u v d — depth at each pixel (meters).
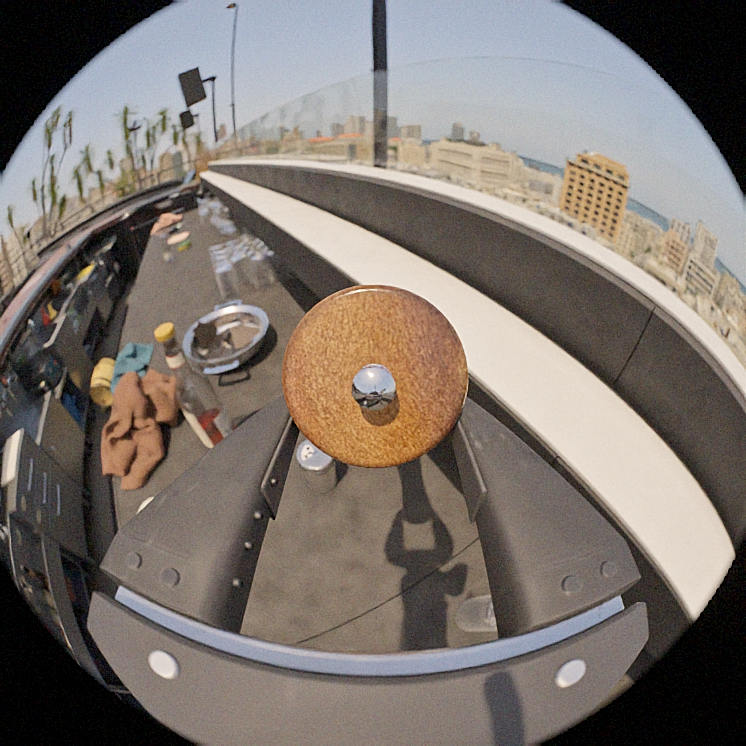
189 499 0.059
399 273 0.449
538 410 0.257
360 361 0.086
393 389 0.077
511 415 0.262
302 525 0.488
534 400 0.266
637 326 0.228
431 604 0.379
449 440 0.620
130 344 0.792
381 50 0.517
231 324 0.906
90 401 1.813
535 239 0.309
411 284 0.424
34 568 0.347
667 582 0.101
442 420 0.088
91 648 0.360
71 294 1.759
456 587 0.398
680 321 0.192
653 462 0.196
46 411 0.985
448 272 0.471
